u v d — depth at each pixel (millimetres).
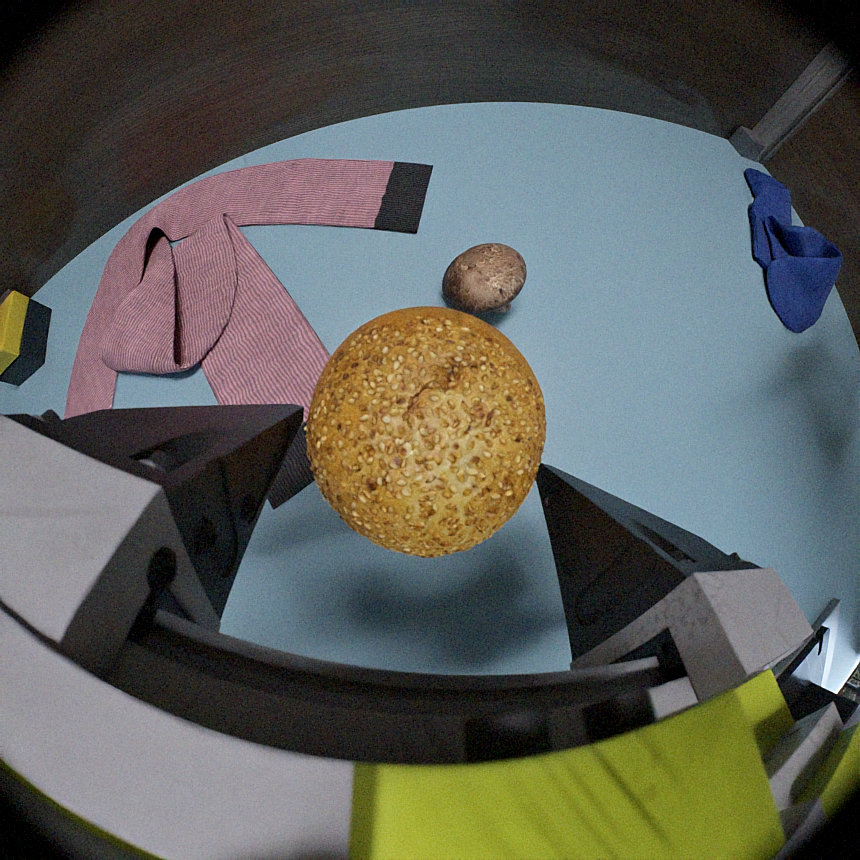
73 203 144
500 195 197
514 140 207
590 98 209
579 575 70
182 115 139
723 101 171
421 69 171
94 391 173
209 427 53
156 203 200
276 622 160
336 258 188
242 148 198
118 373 178
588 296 187
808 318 186
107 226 192
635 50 140
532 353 181
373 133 206
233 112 159
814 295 173
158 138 145
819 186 163
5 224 103
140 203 194
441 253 189
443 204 195
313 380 174
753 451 175
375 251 189
